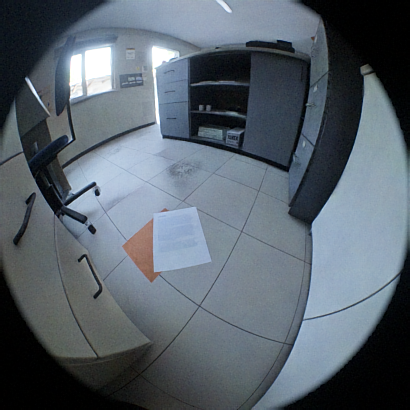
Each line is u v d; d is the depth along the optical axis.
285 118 0.675
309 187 0.440
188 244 0.471
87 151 1.557
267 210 0.604
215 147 1.241
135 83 1.673
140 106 2.104
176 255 0.437
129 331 0.162
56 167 0.552
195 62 0.803
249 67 0.808
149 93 2.099
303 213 0.519
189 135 1.275
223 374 0.133
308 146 0.426
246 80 1.003
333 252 0.218
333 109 0.207
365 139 0.111
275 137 0.806
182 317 0.281
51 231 0.146
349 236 0.167
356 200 0.166
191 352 0.197
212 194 0.693
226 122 1.479
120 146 1.483
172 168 0.909
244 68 0.873
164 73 0.902
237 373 0.130
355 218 0.159
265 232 0.507
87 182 0.824
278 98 0.617
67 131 1.051
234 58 0.651
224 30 1.190
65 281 0.105
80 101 1.001
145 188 0.733
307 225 0.518
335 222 0.259
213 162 0.981
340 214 0.240
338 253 0.192
